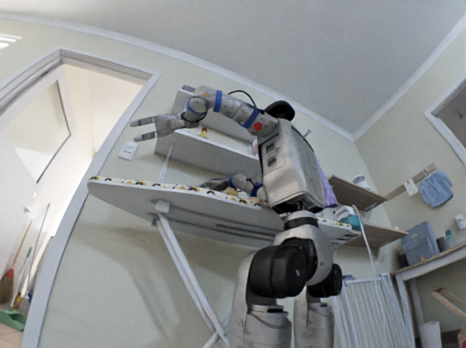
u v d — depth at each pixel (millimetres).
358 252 1216
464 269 827
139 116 1112
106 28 1497
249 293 307
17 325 796
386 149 1951
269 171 515
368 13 1287
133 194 554
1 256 857
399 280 1112
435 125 1386
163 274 683
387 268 1253
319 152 1802
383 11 1232
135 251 689
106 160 856
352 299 947
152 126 1110
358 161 2170
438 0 945
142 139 680
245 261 348
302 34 1563
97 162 815
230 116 573
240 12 1452
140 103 1166
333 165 1782
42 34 1177
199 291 481
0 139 802
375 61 1644
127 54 1476
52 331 375
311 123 2143
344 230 724
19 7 1067
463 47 1041
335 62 1735
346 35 1500
